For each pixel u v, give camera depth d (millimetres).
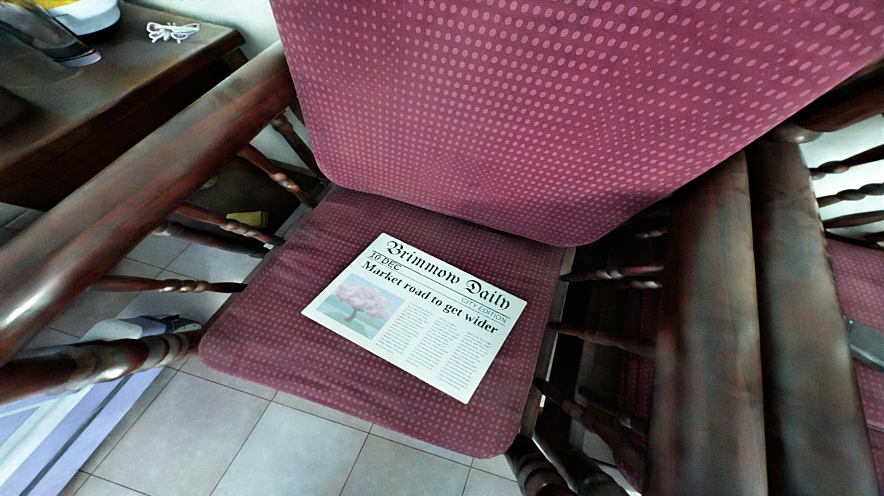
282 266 330
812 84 148
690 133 182
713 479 134
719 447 139
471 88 200
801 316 173
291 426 597
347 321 296
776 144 243
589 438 321
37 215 709
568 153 221
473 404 274
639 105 176
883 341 249
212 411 598
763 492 130
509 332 312
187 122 204
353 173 328
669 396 163
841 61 138
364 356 287
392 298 312
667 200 270
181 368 632
